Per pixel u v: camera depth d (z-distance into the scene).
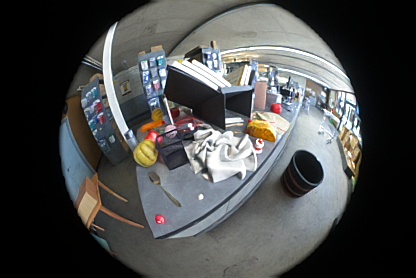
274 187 1.038
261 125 0.321
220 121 0.426
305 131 1.968
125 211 0.767
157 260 0.281
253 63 3.190
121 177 1.293
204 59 1.888
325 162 0.974
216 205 0.189
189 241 0.617
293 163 0.807
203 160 0.267
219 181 0.241
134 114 3.208
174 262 0.327
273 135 0.313
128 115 3.028
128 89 2.516
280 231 0.521
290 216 0.624
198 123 0.477
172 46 1.836
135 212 0.812
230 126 0.461
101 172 1.300
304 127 2.146
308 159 0.881
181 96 0.438
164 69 1.438
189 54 2.128
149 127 0.530
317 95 4.210
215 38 1.699
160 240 0.567
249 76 0.487
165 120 0.614
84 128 0.958
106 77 0.160
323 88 3.095
